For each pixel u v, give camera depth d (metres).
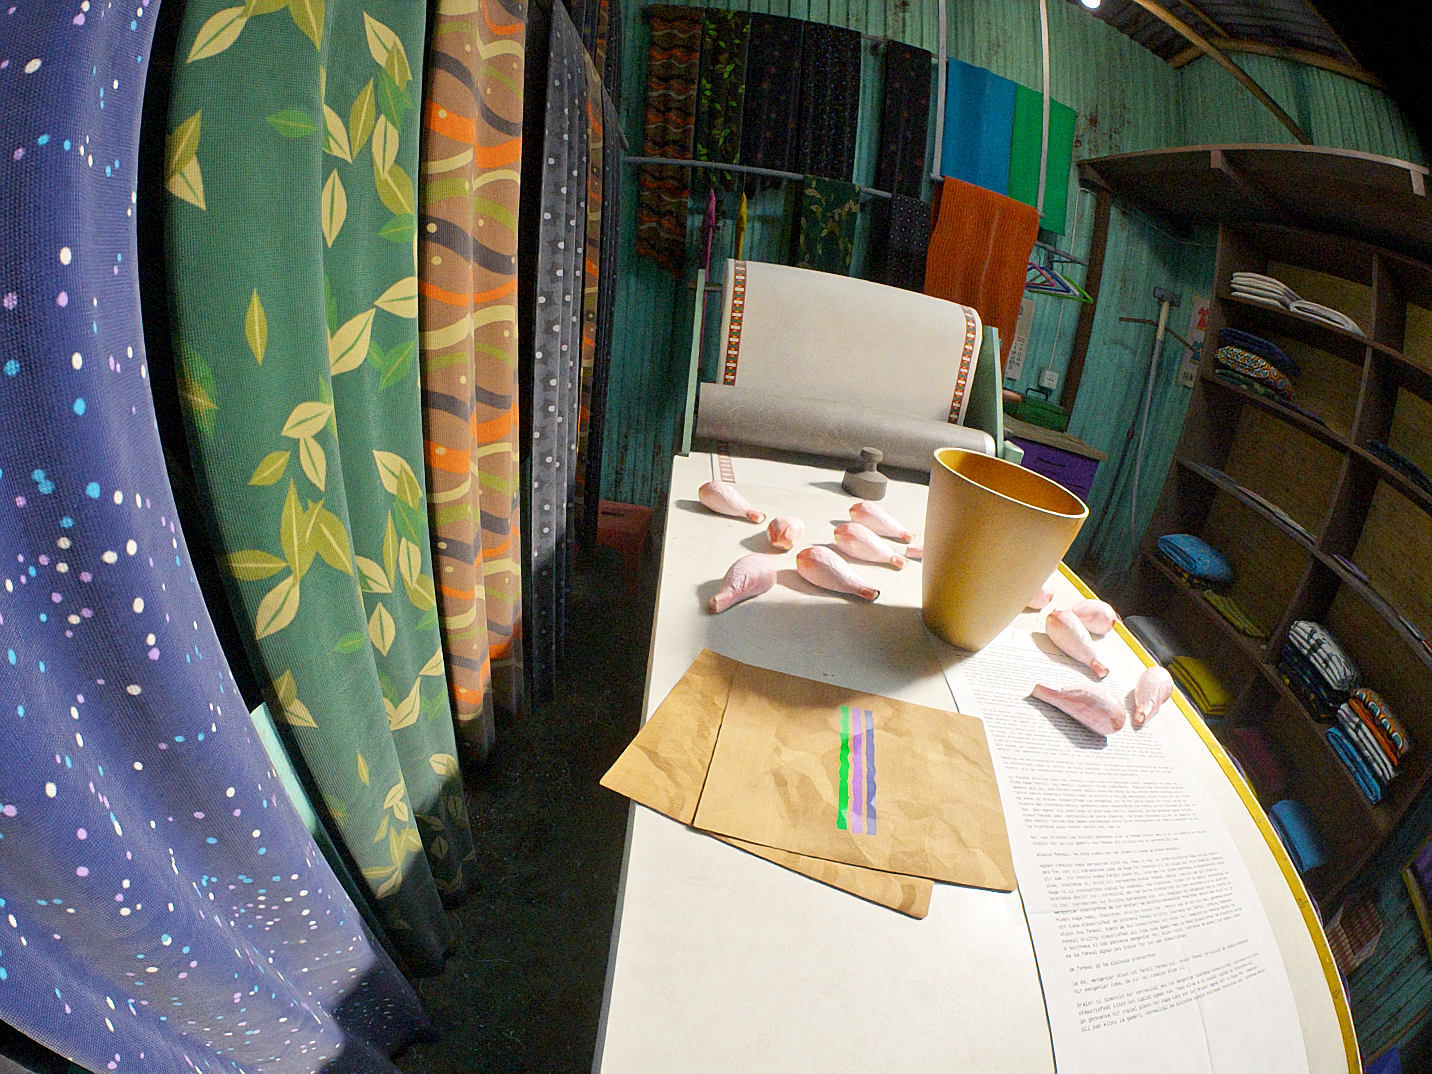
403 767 0.422
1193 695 1.223
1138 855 0.248
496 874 1.052
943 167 1.396
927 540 0.444
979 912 0.238
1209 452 1.280
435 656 0.413
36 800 0.092
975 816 0.293
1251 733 0.959
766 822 0.296
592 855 1.112
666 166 1.548
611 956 0.230
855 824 0.293
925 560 0.454
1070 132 1.153
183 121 0.110
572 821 1.185
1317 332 0.597
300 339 0.202
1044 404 1.636
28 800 0.089
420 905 0.428
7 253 0.064
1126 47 0.843
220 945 0.171
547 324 0.658
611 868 1.087
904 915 0.242
